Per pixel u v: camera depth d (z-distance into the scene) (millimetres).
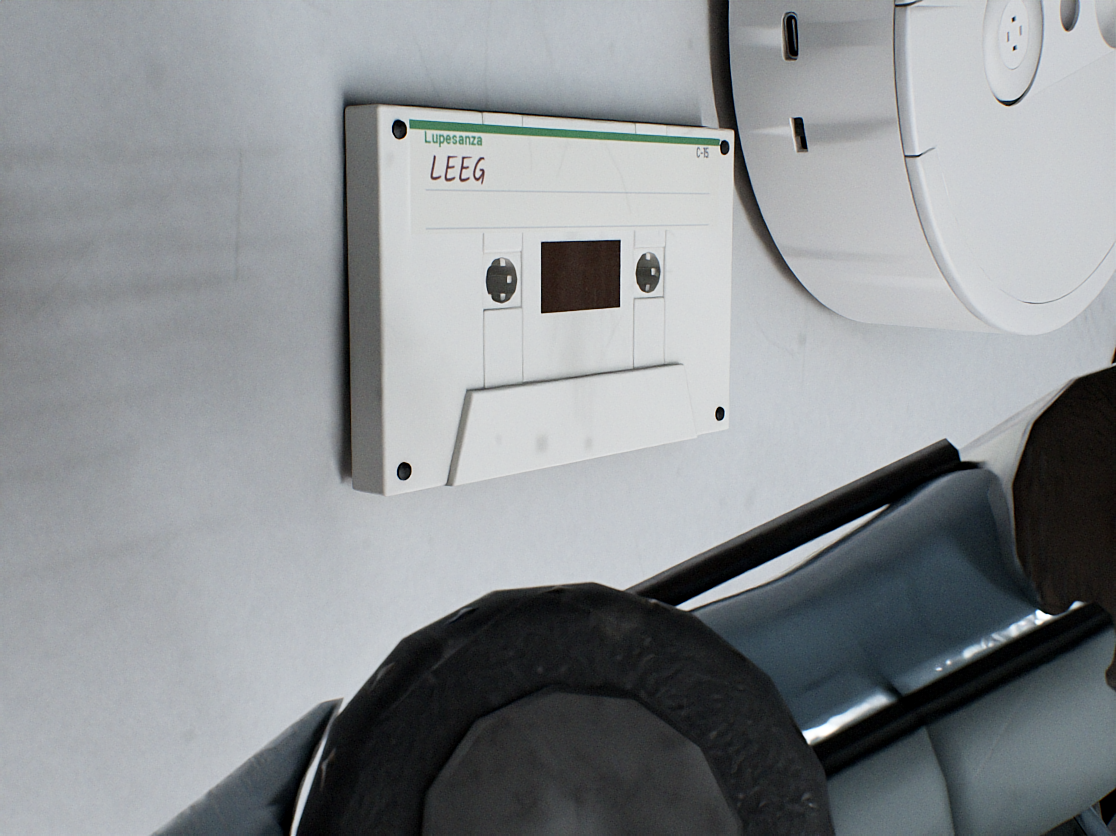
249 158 227
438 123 243
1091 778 72
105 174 209
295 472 241
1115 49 359
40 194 202
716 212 306
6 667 207
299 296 237
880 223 309
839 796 66
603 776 62
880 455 393
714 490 335
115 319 213
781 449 355
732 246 329
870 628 71
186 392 223
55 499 209
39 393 205
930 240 305
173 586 226
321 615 249
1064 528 72
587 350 278
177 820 67
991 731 68
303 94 233
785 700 69
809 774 64
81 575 214
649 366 293
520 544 286
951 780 68
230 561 233
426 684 62
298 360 239
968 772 68
